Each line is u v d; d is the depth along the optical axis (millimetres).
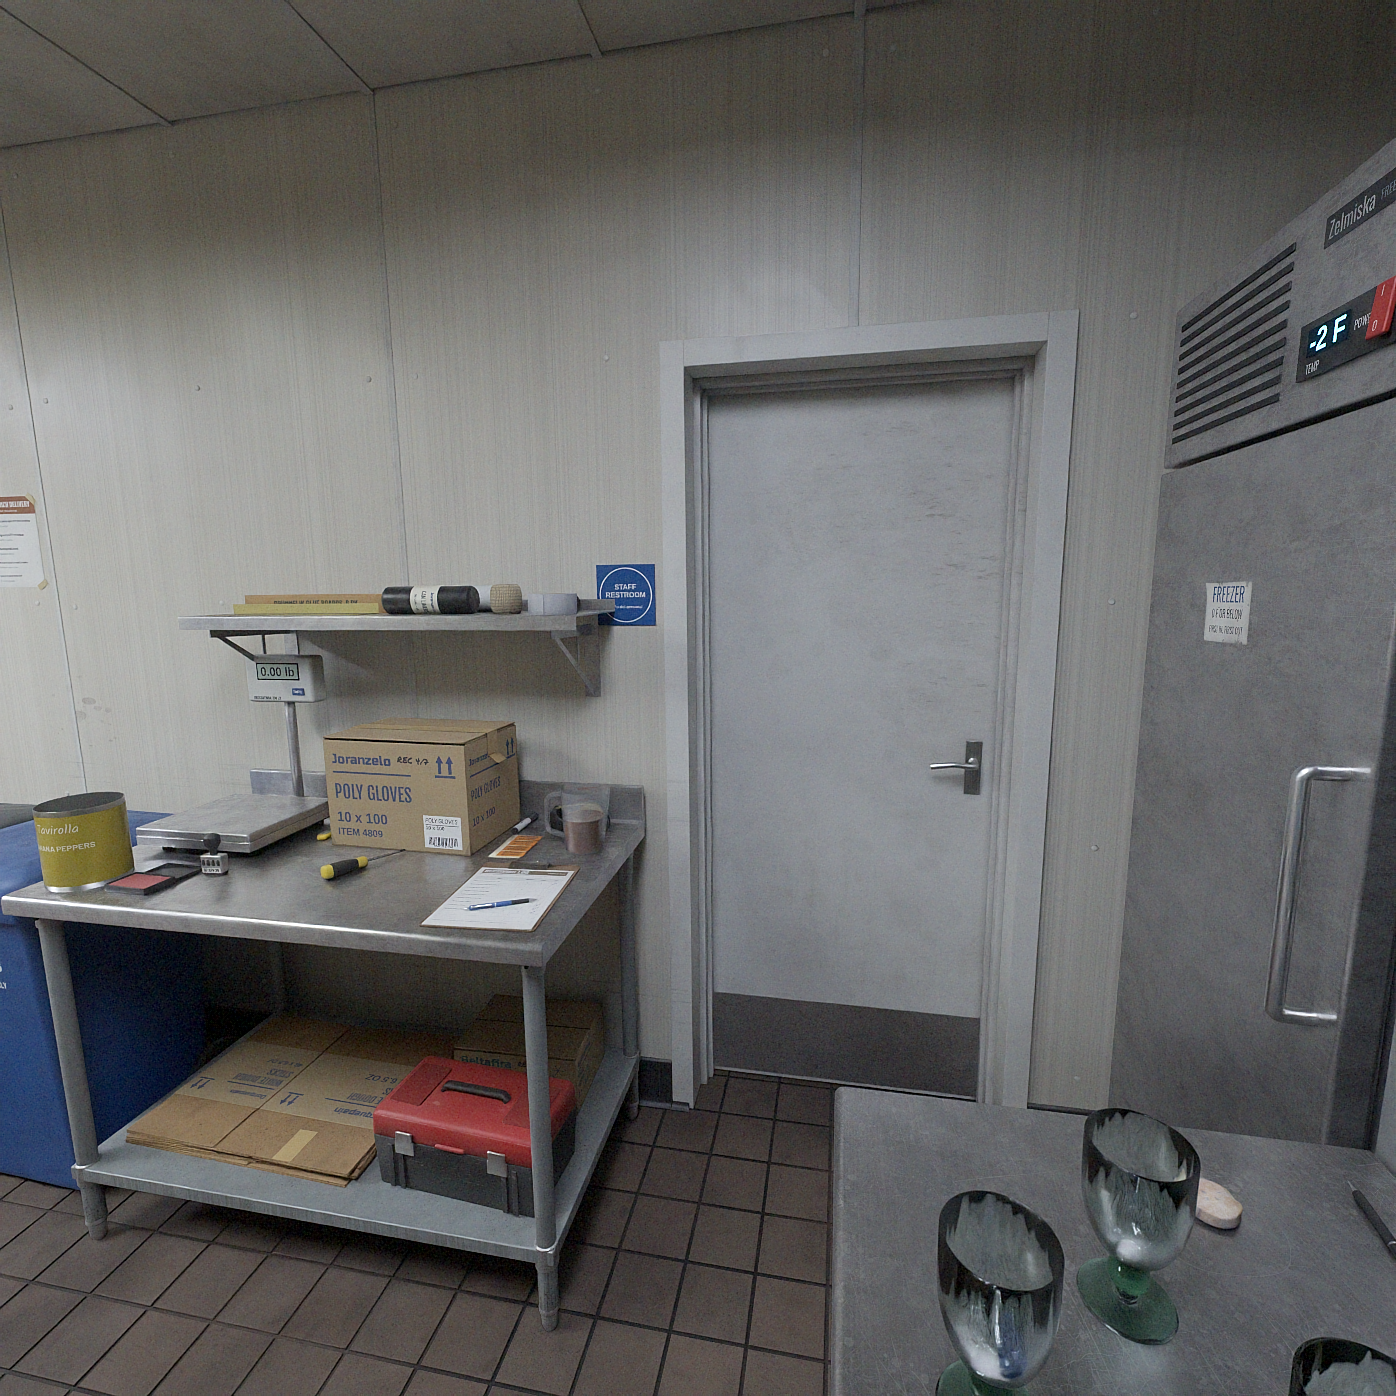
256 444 2058
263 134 1915
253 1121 1746
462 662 2037
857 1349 618
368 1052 2000
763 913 2149
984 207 1618
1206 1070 1252
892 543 1919
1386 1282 671
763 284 1732
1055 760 1769
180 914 1446
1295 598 1032
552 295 1833
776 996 2182
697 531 1950
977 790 1969
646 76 1712
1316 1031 969
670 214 1749
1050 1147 835
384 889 1544
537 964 1301
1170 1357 609
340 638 2101
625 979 1984
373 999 2275
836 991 2142
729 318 1759
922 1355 612
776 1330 1476
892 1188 781
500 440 1917
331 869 1589
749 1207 1767
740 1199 1790
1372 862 890
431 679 2064
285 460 2048
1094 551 1682
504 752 1876
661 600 1899
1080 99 1553
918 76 1604
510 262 1841
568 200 1790
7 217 2102
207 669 2206
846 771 2036
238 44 1675
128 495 2166
